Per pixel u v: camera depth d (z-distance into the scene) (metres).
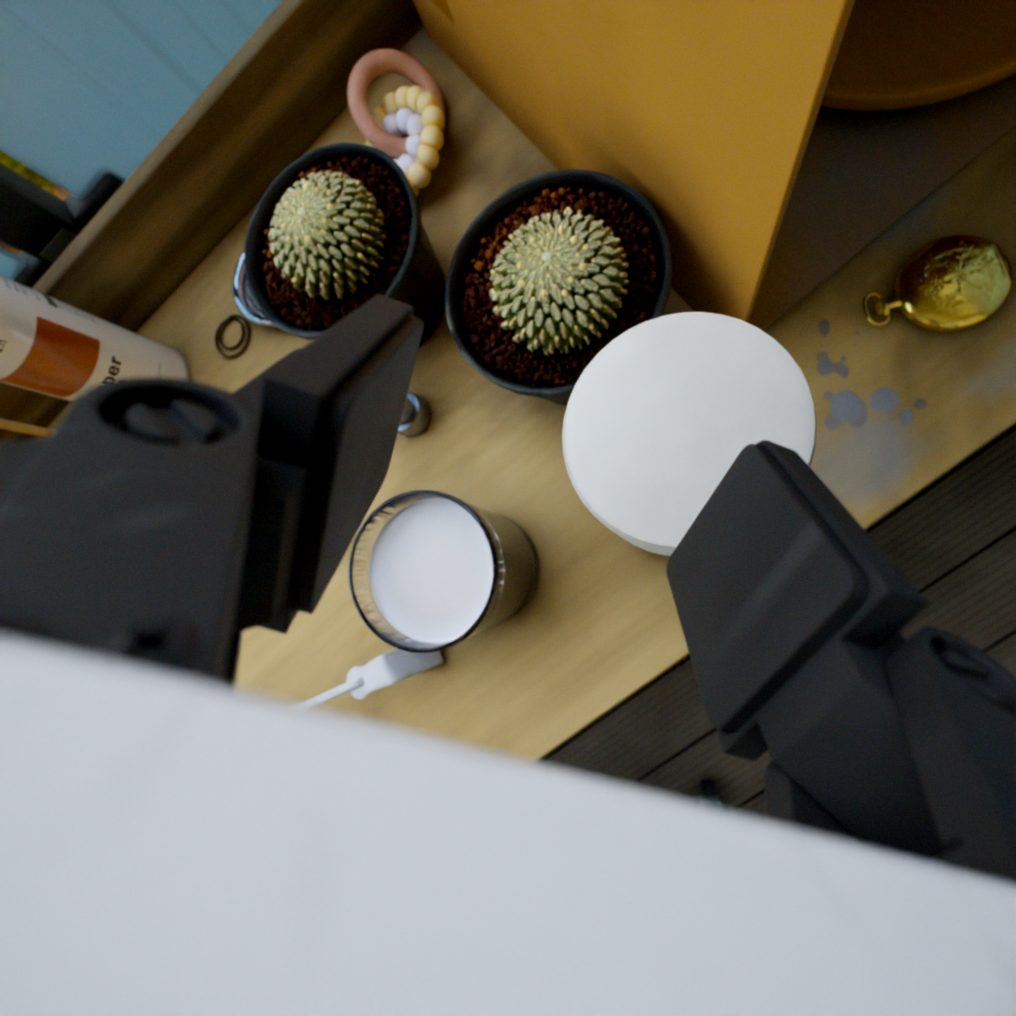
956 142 0.289
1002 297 0.272
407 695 0.360
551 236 0.242
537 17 0.239
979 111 0.288
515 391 0.273
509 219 0.285
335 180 0.288
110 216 0.377
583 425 0.141
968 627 0.982
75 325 0.353
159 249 0.414
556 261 0.240
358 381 0.054
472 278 0.293
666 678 1.124
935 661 0.051
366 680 0.320
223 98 0.360
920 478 0.286
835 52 0.131
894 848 0.055
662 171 0.239
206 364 0.432
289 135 0.404
